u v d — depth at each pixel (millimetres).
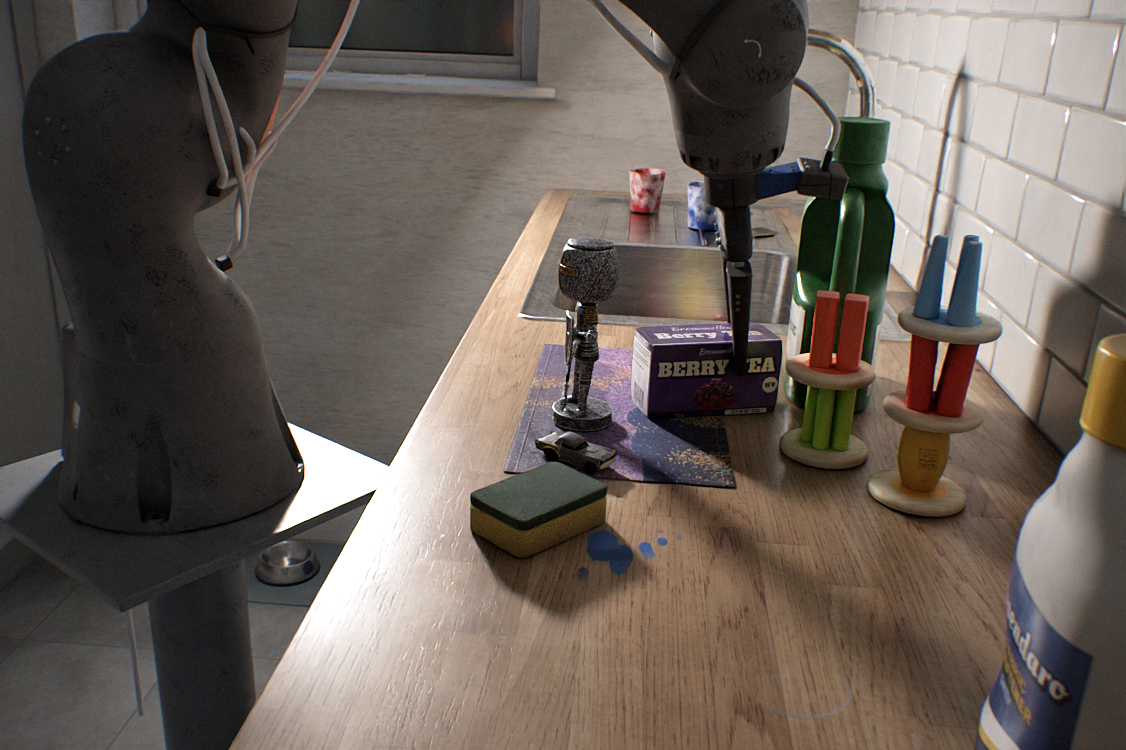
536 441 921
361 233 2315
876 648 670
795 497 871
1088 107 960
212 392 971
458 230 2293
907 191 1588
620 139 2193
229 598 1096
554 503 776
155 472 971
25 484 1052
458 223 2288
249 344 1003
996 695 495
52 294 2351
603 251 925
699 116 886
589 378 976
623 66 2141
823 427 932
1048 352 1017
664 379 1004
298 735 574
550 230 1835
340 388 2453
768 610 707
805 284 1044
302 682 618
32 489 1042
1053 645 423
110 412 956
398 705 601
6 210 2164
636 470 907
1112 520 408
